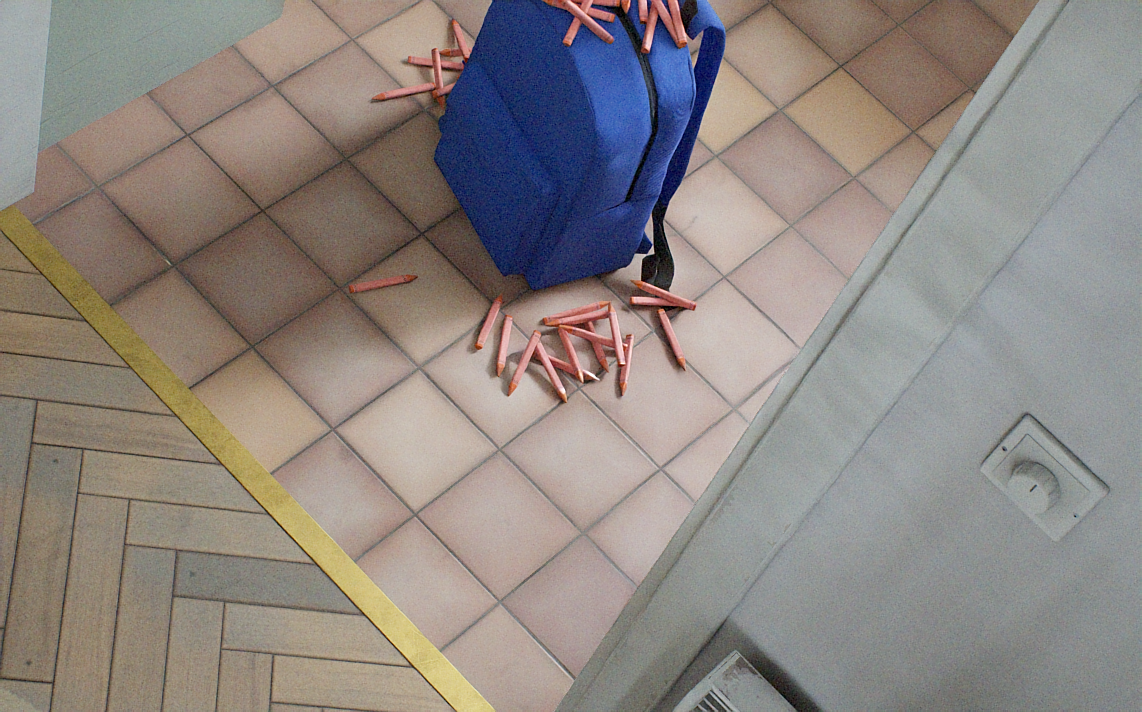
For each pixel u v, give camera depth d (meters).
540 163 2.763
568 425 2.813
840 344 1.609
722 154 3.150
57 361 2.658
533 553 2.693
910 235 1.492
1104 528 1.536
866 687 1.856
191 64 2.961
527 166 2.758
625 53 2.645
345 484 2.673
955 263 1.475
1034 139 1.365
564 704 2.264
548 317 2.886
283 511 2.627
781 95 3.249
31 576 2.493
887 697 1.842
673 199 3.077
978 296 1.484
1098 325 1.434
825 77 3.296
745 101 3.222
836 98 3.278
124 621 2.493
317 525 2.629
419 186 2.964
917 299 1.522
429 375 2.797
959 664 1.744
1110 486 1.508
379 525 2.655
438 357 2.816
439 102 3.050
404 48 3.095
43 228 2.759
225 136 2.920
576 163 2.696
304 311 2.798
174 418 2.659
